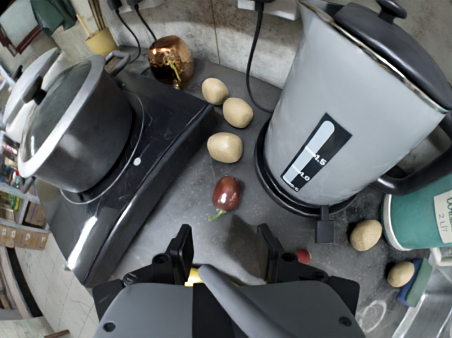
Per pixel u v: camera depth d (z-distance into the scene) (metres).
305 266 0.091
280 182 0.209
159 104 0.226
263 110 0.287
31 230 0.752
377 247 0.206
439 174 0.088
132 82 0.252
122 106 0.187
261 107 0.286
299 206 0.220
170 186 0.255
